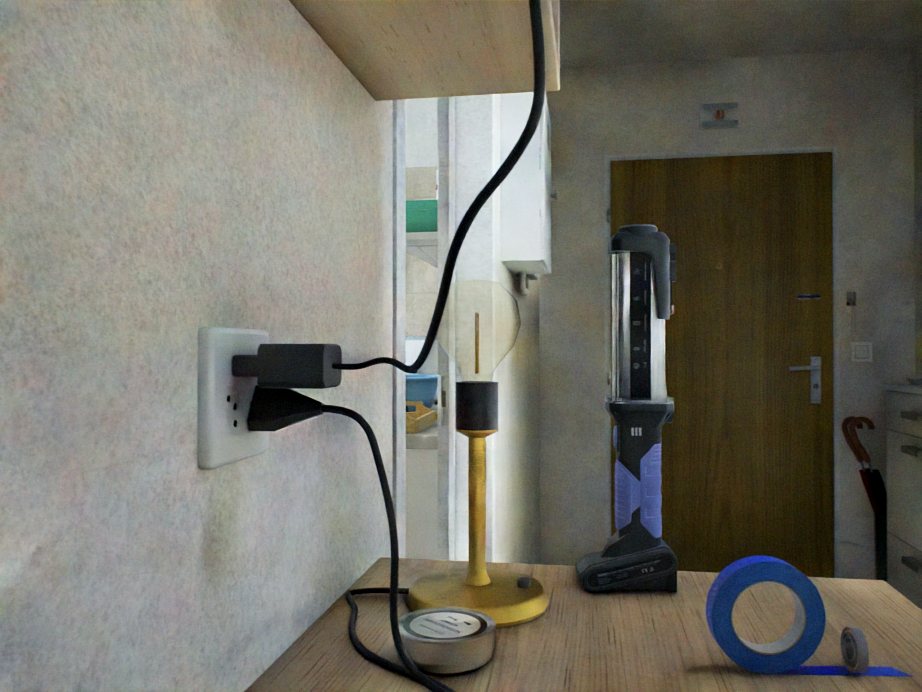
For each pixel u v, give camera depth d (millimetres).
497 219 1950
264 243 554
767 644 558
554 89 801
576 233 3535
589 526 3511
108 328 374
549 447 3545
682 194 3438
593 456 3512
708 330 3413
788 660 543
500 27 647
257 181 543
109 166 375
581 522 3518
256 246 541
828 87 3359
